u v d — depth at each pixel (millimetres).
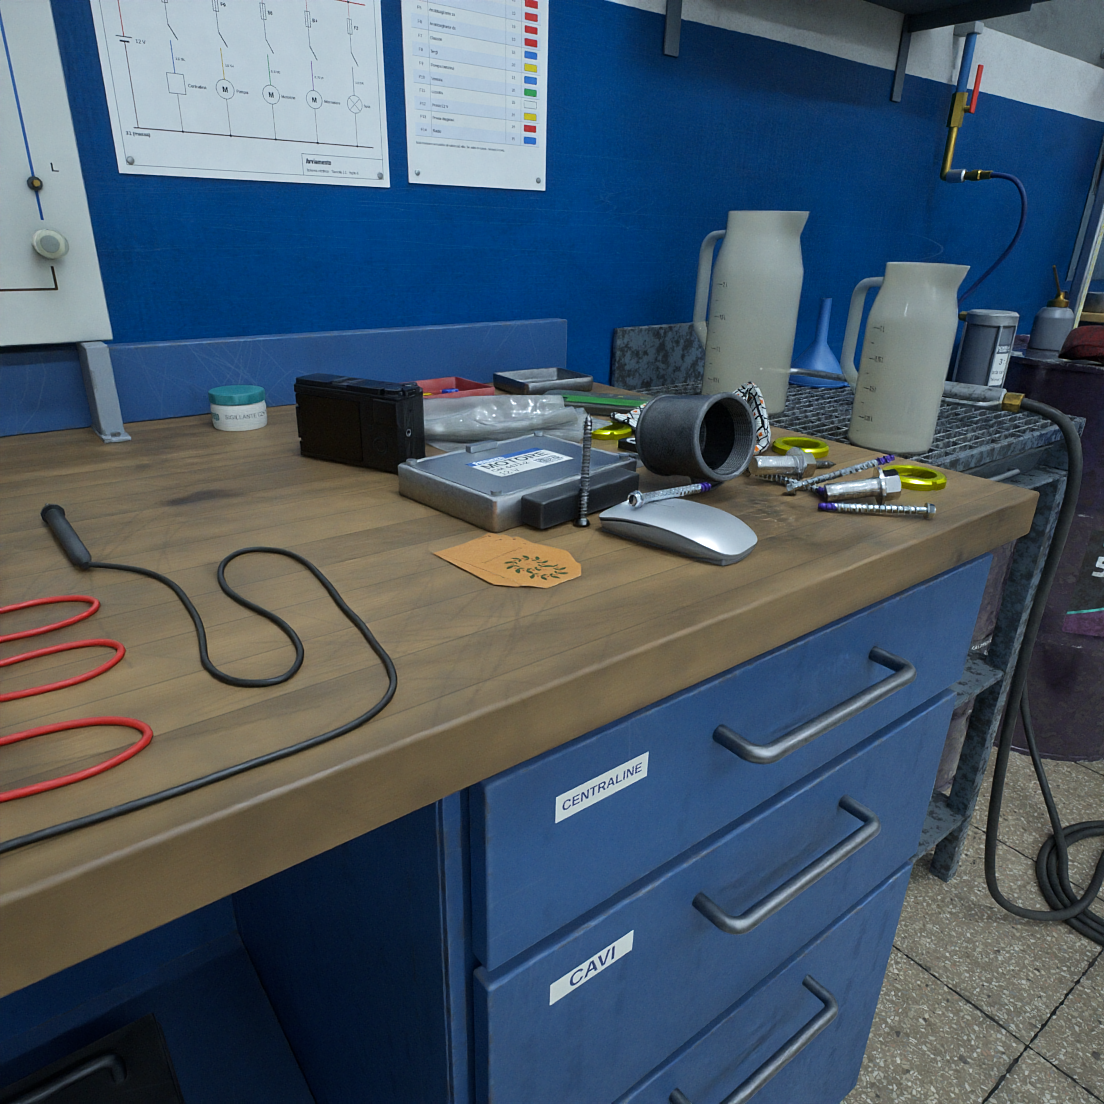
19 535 532
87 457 709
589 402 926
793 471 671
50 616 425
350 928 607
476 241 1042
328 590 463
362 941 587
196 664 383
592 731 436
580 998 508
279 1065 933
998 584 1492
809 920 704
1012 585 1223
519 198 1061
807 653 546
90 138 758
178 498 610
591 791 444
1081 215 2099
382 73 901
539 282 1123
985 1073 1108
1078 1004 1212
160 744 324
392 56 903
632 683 411
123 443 756
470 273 1051
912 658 659
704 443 669
